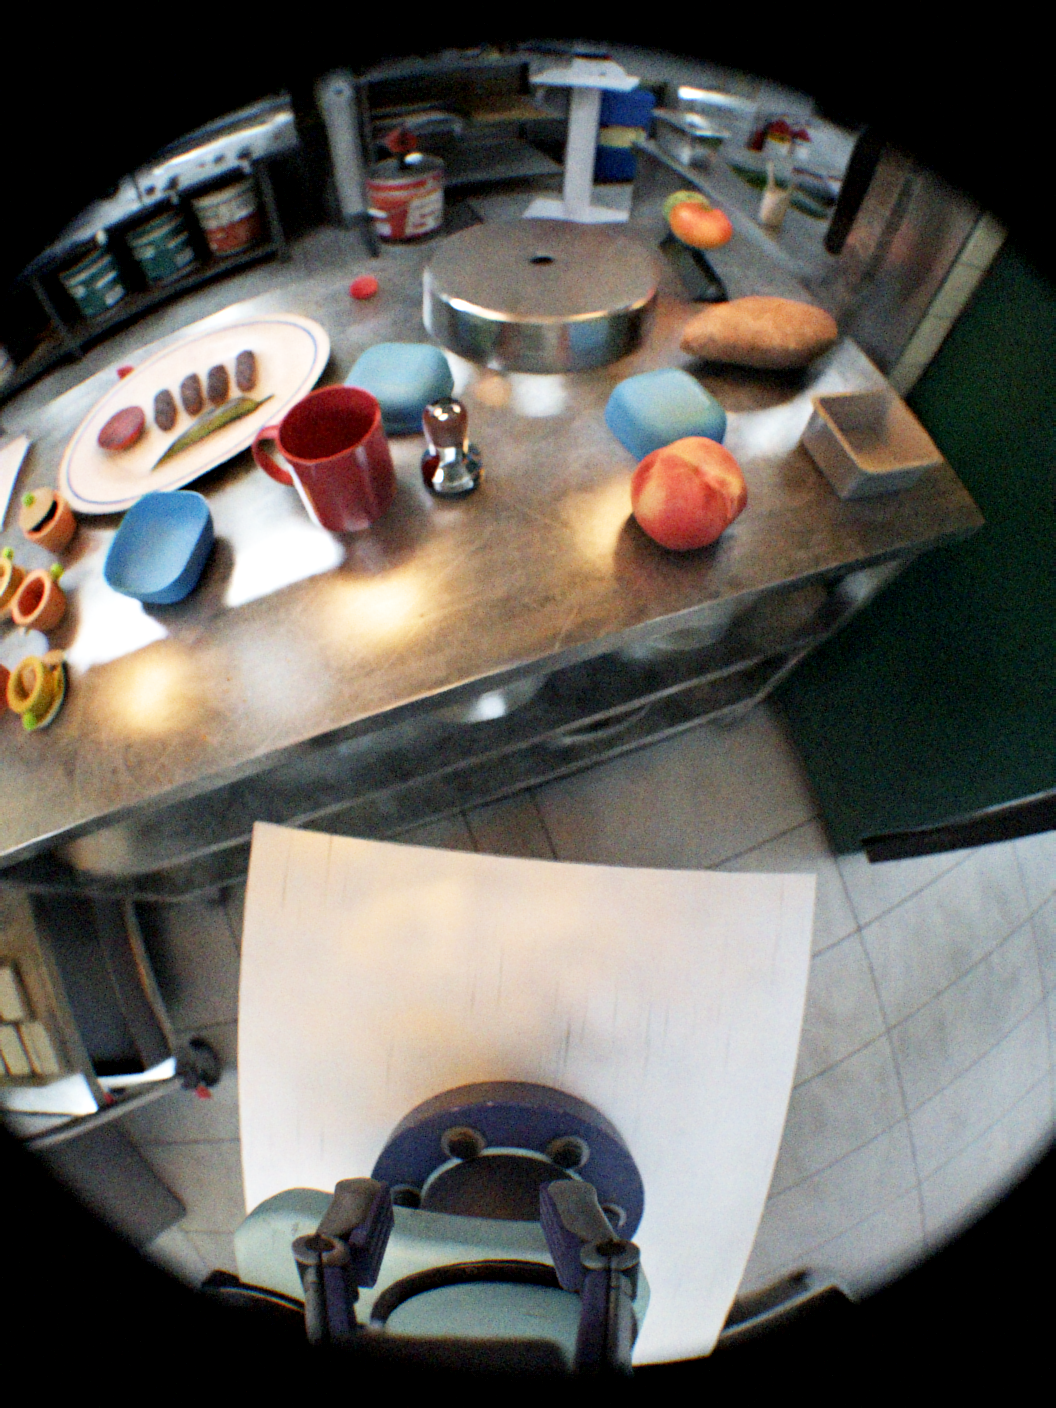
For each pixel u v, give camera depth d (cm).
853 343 59.5
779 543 49.6
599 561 48.3
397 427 50.6
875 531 50.8
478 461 47.7
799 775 136.3
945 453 63.5
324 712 44.1
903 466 46.1
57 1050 64.4
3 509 48.0
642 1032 35.6
